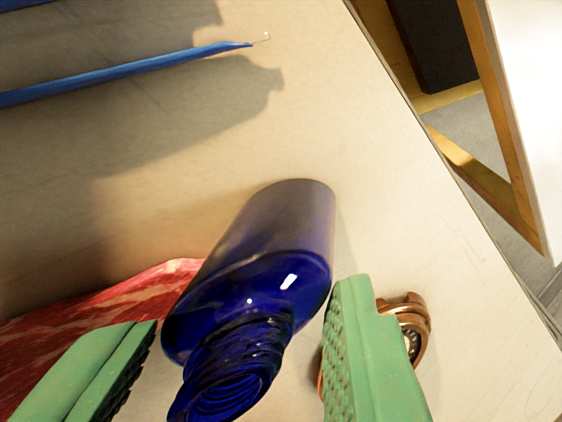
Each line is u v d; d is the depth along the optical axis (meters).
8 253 0.082
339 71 0.130
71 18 0.083
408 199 0.164
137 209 0.097
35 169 0.083
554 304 1.661
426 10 0.739
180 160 0.102
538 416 0.314
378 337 0.069
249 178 0.115
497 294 0.232
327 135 0.131
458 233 0.193
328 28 0.125
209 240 0.111
